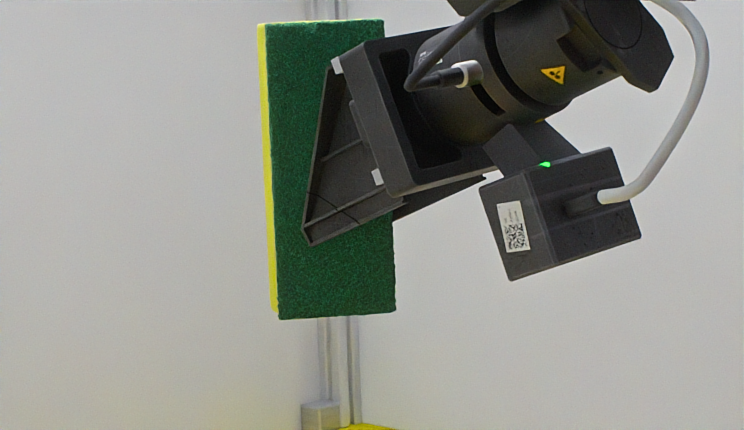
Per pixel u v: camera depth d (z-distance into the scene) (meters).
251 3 1.783
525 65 0.840
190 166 1.740
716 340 1.599
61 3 1.617
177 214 1.732
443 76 0.837
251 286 1.808
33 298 1.617
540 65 0.835
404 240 1.825
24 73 1.594
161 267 1.722
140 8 1.683
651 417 1.655
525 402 1.749
